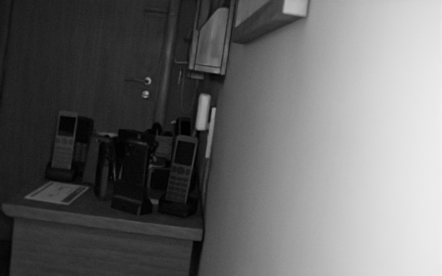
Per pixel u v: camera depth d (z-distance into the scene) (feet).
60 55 11.168
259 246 1.812
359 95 1.001
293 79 1.623
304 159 1.359
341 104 1.107
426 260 0.657
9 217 11.469
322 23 1.352
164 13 11.097
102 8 11.109
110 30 11.164
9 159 11.341
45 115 11.282
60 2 11.054
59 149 5.075
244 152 2.514
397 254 0.744
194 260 4.970
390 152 0.820
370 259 0.840
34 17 11.060
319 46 1.354
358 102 1.002
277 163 1.699
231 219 2.660
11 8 11.010
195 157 4.438
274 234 1.597
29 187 4.664
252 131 2.345
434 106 0.693
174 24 11.159
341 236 0.995
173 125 11.424
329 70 1.232
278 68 1.906
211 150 4.669
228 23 4.152
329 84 1.217
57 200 4.372
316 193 1.206
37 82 11.203
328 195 1.113
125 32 11.183
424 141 0.709
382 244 0.802
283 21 1.716
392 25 0.875
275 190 1.673
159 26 11.203
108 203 4.527
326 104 1.221
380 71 0.907
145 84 11.289
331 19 1.269
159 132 10.142
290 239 1.390
